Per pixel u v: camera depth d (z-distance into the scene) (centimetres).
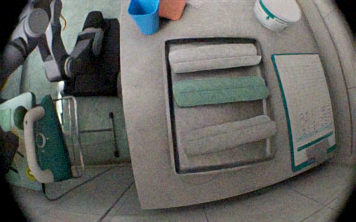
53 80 71.9
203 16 40.3
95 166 116.2
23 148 39.7
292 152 37.5
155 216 38.8
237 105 38.0
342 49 31.1
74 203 45.1
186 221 34.7
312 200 26.7
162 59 39.0
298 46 40.6
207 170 35.1
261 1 34.4
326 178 33.1
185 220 35.3
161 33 39.6
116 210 42.7
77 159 123.0
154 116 37.8
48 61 62.9
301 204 27.4
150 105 38.0
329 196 24.1
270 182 37.0
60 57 67.3
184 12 40.3
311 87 39.1
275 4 32.6
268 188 43.0
